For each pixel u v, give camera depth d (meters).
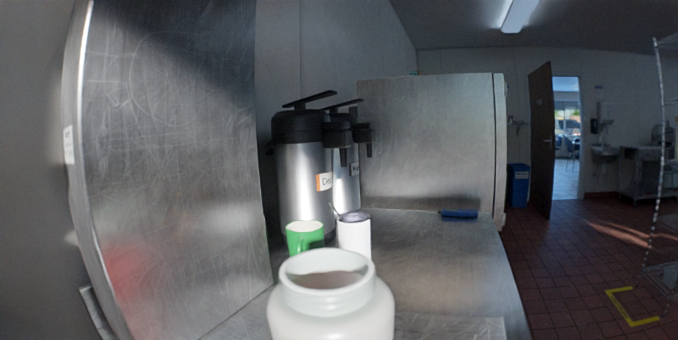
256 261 0.391
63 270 0.222
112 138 0.191
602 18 1.904
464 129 0.931
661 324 0.614
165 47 0.242
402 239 0.679
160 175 0.246
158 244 0.235
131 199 0.210
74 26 0.171
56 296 0.198
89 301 0.239
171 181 0.259
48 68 0.209
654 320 0.678
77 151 0.160
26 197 0.182
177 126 0.268
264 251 0.412
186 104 0.279
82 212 0.174
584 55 3.010
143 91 0.222
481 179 0.923
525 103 3.526
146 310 0.203
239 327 0.302
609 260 1.506
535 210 3.151
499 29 2.905
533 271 1.728
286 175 0.633
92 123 0.169
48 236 0.210
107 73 0.179
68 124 0.176
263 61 0.723
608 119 2.870
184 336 0.241
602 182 2.990
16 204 0.164
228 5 0.326
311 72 0.987
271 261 0.572
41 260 0.189
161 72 0.241
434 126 0.971
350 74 1.366
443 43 3.690
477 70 3.757
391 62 2.307
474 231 0.679
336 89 1.202
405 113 1.007
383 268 0.531
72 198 0.195
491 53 3.636
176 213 0.263
